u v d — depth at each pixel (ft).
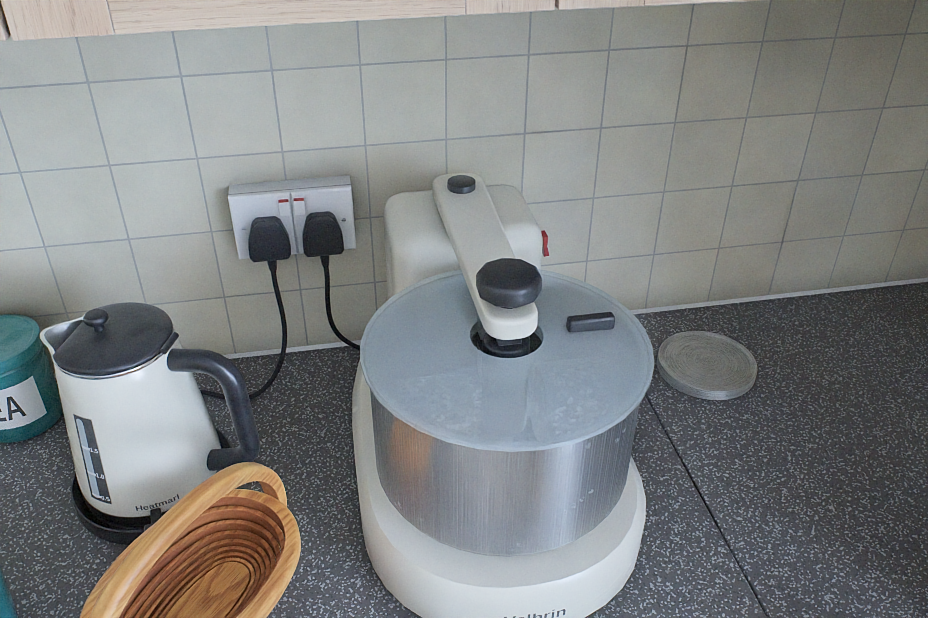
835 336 3.915
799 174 3.775
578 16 3.166
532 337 2.983
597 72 3.312
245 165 3.267
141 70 2.986
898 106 3.661
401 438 2.347
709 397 3.543
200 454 2.946
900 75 3.571
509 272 2.359
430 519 2.449
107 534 2.898
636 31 3.242
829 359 3.774
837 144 3.718
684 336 3.845
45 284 3.404
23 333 3.263
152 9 1.920
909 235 4.109
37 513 3.033
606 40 3.241
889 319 4.027
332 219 3.295
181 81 3.034
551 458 2.226
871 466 3.230
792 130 3.633
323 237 3.297
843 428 3.405
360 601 2.735
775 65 3.436
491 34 3.145
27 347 3.180
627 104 3.417
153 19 1.933
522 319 2.355
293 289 3.637
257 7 1.960
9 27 1.885
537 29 3.166
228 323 3.677
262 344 3.776
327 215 3.287
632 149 3.543
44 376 3.313
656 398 3.557
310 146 3.271
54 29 1.905
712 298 4.110
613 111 3.423
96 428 2.695
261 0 1.953
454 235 2.741
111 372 2.596
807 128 3.641
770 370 3.710
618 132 3.484
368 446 2.930
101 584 2.359
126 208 3.279
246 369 3.713
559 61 3.256
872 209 3.971
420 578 2.506
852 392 3.588
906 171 3.876
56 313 3.491
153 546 2.156
